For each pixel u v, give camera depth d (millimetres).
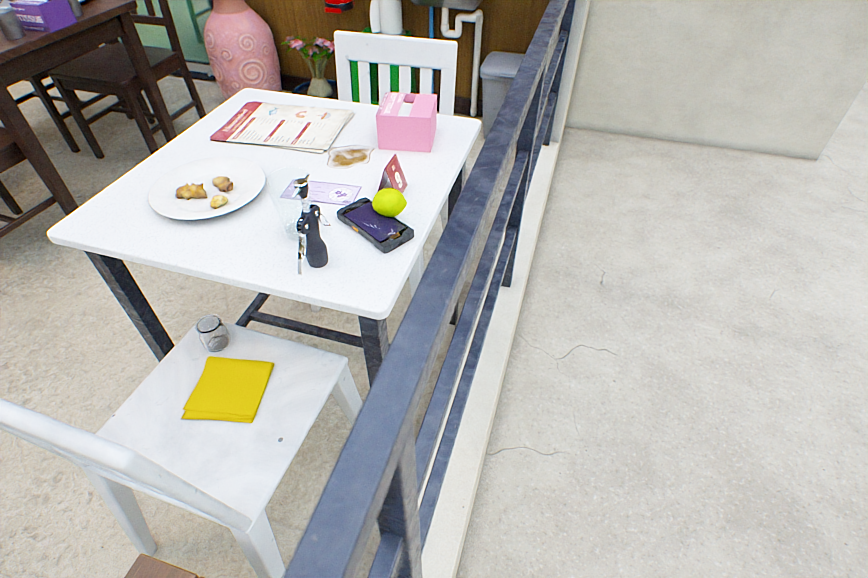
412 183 1039
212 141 1170
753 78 2358
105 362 1629
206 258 870
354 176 1059
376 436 399
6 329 1733
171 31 2362
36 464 1379
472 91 2751
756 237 2082
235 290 1867
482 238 2083
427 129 1089
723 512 1280
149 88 2216
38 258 2002
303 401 1017
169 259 869
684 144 2645
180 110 2524
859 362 1619
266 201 994
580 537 1238
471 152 2592
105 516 1278
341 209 945
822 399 1520
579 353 1649
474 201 632
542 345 1674
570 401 1518
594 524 1260
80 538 1240
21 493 1321
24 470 1367
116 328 1734
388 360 453
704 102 2495
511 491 1321
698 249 2028
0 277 1922
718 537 1237
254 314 1548
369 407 418
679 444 1415
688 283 1886
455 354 772
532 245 1710
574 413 1488
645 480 1341
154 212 968
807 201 2267
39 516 1279
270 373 1065
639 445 1414
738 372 1592
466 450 1172
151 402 1017
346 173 1067
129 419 989
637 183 2378
